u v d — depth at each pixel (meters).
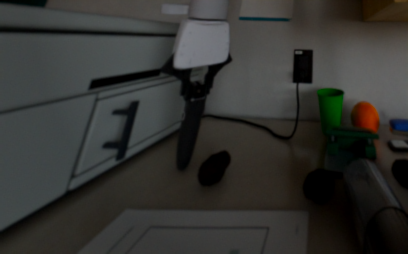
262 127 0.465
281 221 0.226
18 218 0.214
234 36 0.621
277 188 0.278
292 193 0.270
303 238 0.207
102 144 0.293
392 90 0.538
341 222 0.227
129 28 0.334
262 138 0.420
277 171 0.315
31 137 0.224
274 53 0.595
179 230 0.215
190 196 0.262
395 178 0.284
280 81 0.569
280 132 0.448
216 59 0.366
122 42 0.322
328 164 0.317
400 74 0.548
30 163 0.223
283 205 0.250
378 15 0.457
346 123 0.502
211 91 0.577
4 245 0.198
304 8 0.630
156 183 0.285
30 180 0.223
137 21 0.348
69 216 0.231
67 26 0.256
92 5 0.699
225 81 0.582
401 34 0.581
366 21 0.597
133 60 0.340
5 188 0.206
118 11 0.683
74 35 0.264
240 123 0.493
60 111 0.248
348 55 0.575
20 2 0.705
